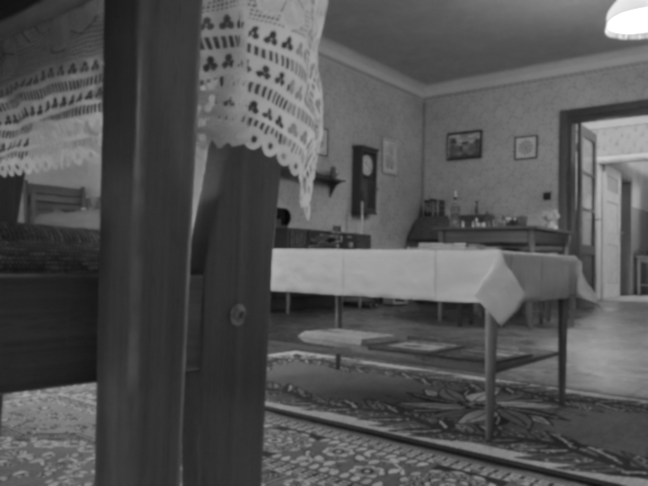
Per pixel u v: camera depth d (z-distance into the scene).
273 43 0.505
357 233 6.268
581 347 3.538
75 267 0.395
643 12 4.218
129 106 0.350
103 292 0.361
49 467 1.282
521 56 6.832
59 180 4.250
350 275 1.827
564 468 1.355
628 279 11.264
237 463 0.473
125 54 0.354
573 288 1.986
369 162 6.954
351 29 6.167
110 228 0.358
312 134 0.415
